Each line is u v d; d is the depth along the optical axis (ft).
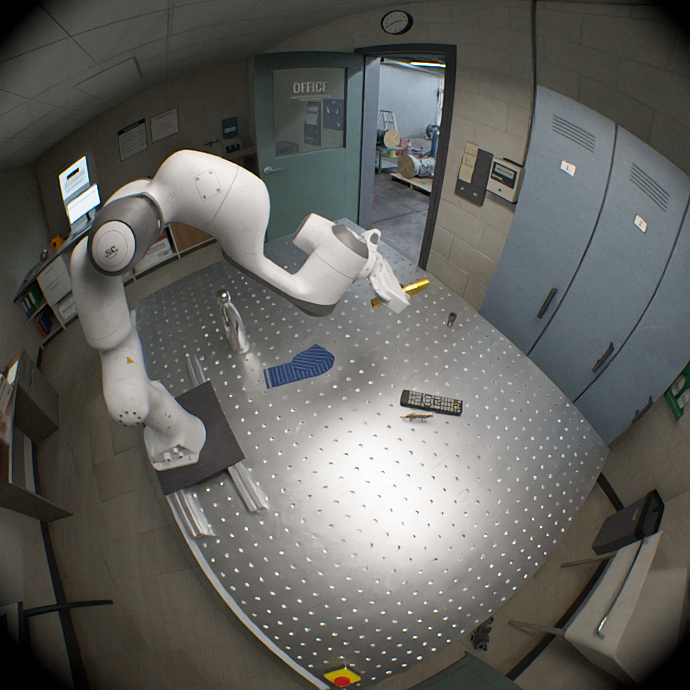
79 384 5.320
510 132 3.308
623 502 2.895
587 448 2.277
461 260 5.907
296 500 2.149
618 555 1.212
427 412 2.754
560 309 2.905
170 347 3.196
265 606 1.382
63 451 3.762
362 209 8.489
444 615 1.299
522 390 2.896
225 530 1.874
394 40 3.448
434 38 2.769
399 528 1.989
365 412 2.754
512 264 3.323
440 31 2.496
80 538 2.253
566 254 2.526
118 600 1.521
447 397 2.866
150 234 0.885
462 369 3.103
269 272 1.505
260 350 3.221
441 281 6.762
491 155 3.930
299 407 2.770
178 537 3.464
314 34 4.739
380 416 2.727
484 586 1.463
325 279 1.673
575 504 1.839
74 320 7.007
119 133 7.200
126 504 3.589
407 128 26.389
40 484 2.529
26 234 4.233
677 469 1.361
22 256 4.127
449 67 3.176
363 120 6.201
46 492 2.507
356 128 6.199
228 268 4.282
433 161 13.867
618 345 2.192
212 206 1.041
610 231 1.820
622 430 2.241
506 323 3.829
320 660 0.924
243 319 3.540
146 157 9.627
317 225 1.750
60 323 6.336
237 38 4.184
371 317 3.605
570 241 2.398
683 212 0.634
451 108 3.916
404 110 24.272
